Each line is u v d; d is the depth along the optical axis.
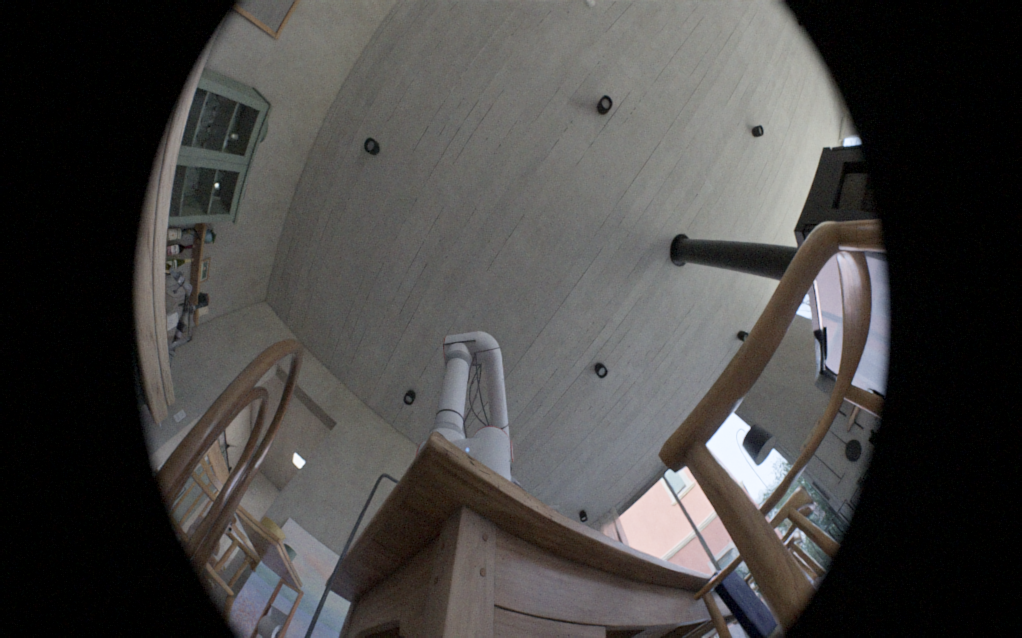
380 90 1.820
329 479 1.785
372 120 1.901
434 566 0.252
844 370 0.221
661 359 2.656
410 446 2.843
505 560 0.276
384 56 1.719
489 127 1.978
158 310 0.065
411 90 1.846
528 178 2.111
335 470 1.894
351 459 2.112
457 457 0.283
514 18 1.666
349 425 2.368
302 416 2.846
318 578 1.104
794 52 1.335
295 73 1.212
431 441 0.274
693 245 1.979
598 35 1.703
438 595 0.204
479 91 1.879
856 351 0.188
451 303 2.425
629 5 1.569
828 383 0.811
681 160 2.036
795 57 1.360
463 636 0.164
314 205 2.092
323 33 1.179
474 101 1.904
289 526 1.208
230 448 2.453
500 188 2.134
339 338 2.512
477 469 0.292
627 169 2.082
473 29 1.693
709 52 1.641
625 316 2.494
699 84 1.776
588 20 1.658
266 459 3.187
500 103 1.917
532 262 2.327
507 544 0.300
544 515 0.311
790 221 2.145
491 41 1.737
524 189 2.139
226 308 1.712
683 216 2.197
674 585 0.453
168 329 0.893
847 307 0.197
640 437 2.982
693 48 1.651
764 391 2.287
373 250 2.257
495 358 0.864
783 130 1.791
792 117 1.704
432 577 0.238
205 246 1.174
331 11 1.084
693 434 0.213
